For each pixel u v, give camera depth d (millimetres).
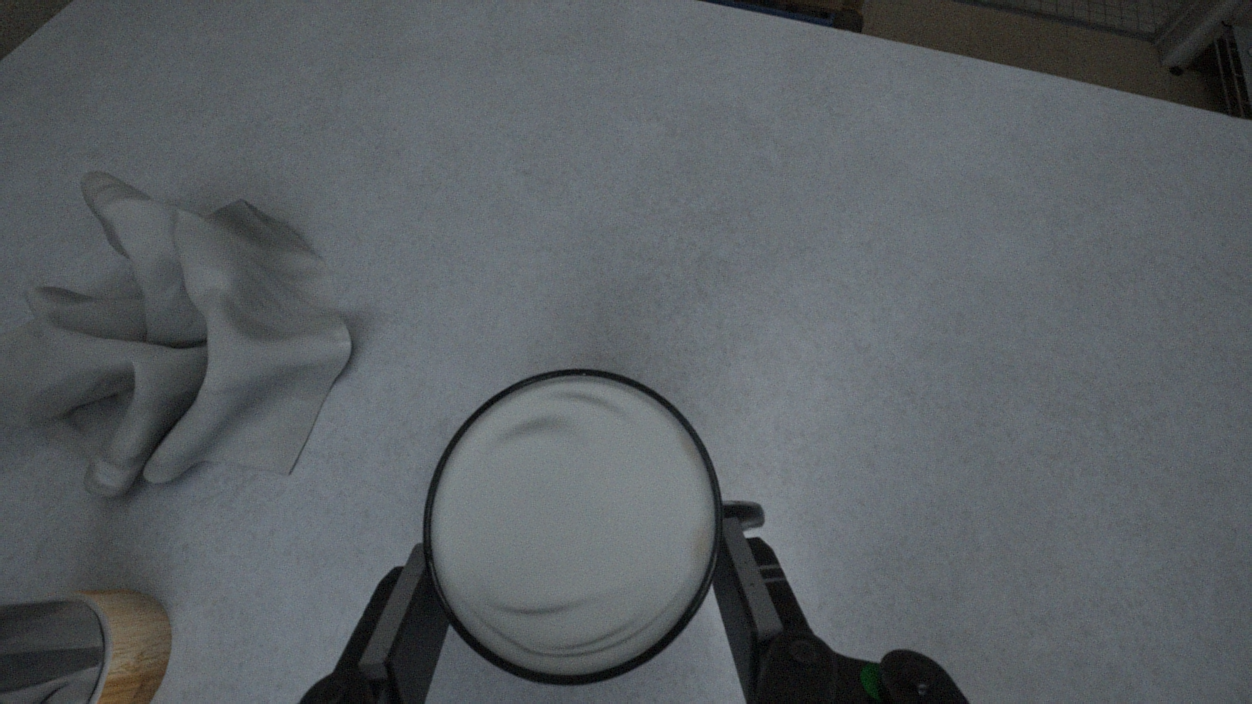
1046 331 299
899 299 311
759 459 273
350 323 314
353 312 317
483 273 326
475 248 334
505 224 341
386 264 331
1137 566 247
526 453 126
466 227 341
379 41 422
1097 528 254
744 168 356
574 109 383
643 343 303
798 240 330
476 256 331
